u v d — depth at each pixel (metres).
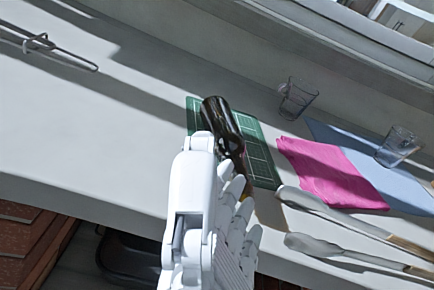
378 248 0.506
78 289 0.699
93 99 0.502
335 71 0.834
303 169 0.596
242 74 0.897
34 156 0.370
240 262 0.202
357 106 0.939
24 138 0.385
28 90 0.456
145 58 0.704
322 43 0.801
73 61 0.567
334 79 0.893
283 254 0.409
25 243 0.462
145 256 0.670
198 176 0.117
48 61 0.535
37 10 0.664
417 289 0.470
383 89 0.857
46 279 0.693
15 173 0.345
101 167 0.397
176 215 0.112
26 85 0.463
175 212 0.111
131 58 0.674
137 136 0.474
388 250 0.513
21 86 0.457
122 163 0.417
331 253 0.435
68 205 0.369
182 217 0.112
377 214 0.588
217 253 0.138
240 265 0.216
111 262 0.673
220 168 0.239
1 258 0.482
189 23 0.824
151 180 0.414
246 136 0.610
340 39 0.888
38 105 0.440
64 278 0.705
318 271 0.419
